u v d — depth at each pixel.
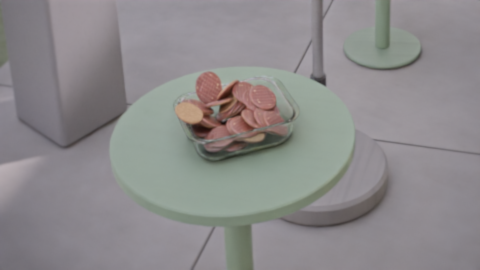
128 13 4.598
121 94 3.712
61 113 3.488
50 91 3.474
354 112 3.719
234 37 4.329
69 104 3.506
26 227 3.134
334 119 2.168
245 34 4.352
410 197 3.218
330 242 3.024
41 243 3.057
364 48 4.144
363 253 2.970
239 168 2.008
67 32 3.421
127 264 2.957
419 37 4.268
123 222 3.148
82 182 3.358
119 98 3.708
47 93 3.496
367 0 4.635
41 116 3.586
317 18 3.070
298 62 4.098
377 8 4.076
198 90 2.165
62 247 3.038
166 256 2.988
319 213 3.068
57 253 3.011
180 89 2.313
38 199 3.273
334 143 2.080
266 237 3.058
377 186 3.162
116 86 3.680
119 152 2.076
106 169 3.427
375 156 3.307
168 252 3.005
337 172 1.986
